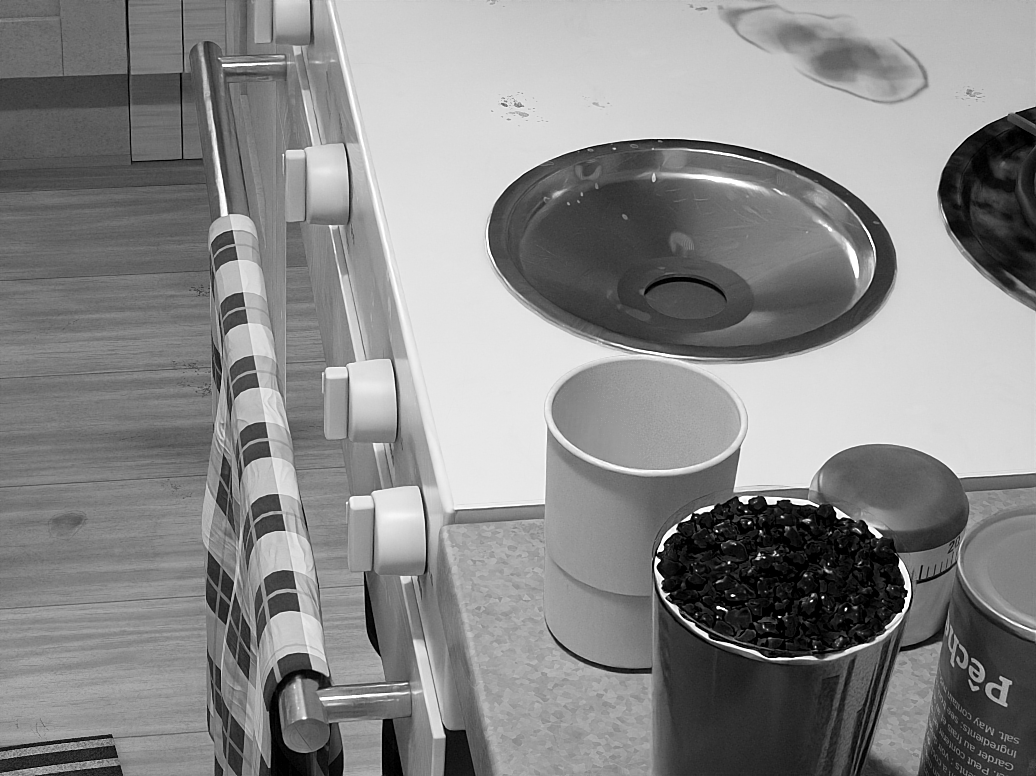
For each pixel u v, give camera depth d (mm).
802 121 1374
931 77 1421
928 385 1186
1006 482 1137
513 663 1026
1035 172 1323
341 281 1464
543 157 1331
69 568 2479
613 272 1295
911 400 1176
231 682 1397
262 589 1295
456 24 1441
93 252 2920
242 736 1397
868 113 1385
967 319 1231
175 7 2902
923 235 1289
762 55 1431
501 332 1203
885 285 1246
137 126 3050
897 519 1014
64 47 2905
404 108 1364
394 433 1268
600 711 1006
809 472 1129
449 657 1144
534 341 1198
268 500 1343
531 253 1280
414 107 1365
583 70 1407
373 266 1335
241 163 3090
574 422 1025
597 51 1425
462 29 1437
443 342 1194
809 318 1253
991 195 1346
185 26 2917
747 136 1359
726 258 1311
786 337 1237
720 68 1416
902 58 1437
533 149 1337
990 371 1198
